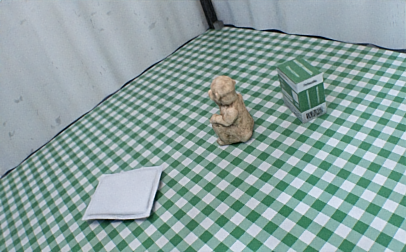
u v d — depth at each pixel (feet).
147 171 2.105
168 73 3.331
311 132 1.999
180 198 1.944
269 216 1.639
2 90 2.672
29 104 2.874
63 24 2.861
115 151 2.561
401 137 1.713
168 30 3.605
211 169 2.049
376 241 1.329
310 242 1.448
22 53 2.699
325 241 1.424
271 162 1.923
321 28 2.837
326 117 2.055
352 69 2.354
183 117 2.607
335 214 1.512
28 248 2.021
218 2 3.704
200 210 1.823
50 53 2.857
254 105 2.415
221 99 1.945
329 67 2.473
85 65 3.144
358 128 1.885
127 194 1.995
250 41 3.284
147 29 3.430
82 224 2.040
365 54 2.449
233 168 1.991
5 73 2.639
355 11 2.431
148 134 2.588
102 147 2.672
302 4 2.806
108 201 2.001
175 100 2.856
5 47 2.579
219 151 2.154
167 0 3.482
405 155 1.613
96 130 2.929
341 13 2.533
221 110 2.026
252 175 1.896
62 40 2.885
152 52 3.585
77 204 2.213
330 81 2.332
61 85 3.037
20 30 2.619
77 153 2.737
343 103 2.101
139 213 1.882
